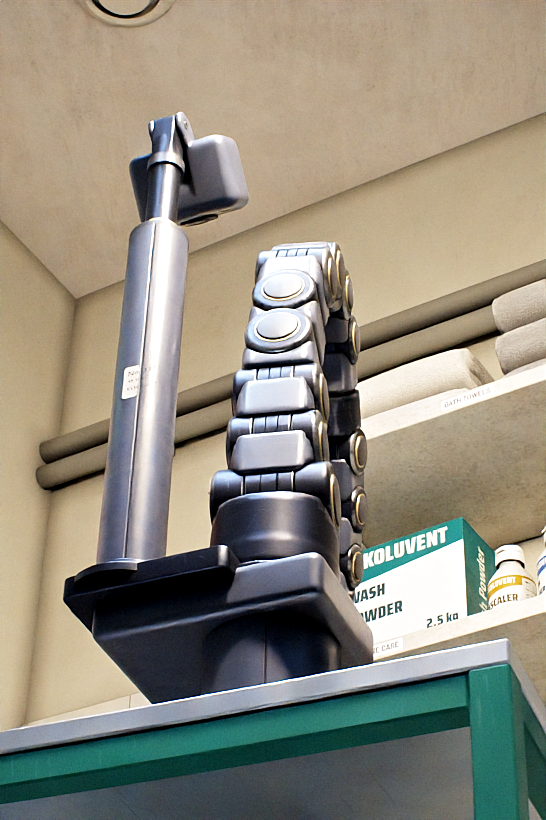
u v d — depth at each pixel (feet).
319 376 4.607
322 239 10.153
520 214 9.415
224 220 10.515
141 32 9.408
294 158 10.112
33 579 9.661
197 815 3.668
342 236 10.076
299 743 3.250
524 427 7.483
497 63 9.524
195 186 5.273
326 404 4.617
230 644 3.998
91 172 10.226
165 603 4.095
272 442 4.415
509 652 3.172
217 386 9.640
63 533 9.855
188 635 4.095
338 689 3.260
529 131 9.762
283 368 4.624
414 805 3.613
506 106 9.765
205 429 9.582
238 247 10.516
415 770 3.490
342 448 5.532
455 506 7.936
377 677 3.243
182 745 3.320
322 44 9.451
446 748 3.416
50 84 9.704
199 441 9.705
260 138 9.996
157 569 4.092
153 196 5.062
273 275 4.927
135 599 4.137
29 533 9.770
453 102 9.753
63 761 3.403
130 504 4.309
